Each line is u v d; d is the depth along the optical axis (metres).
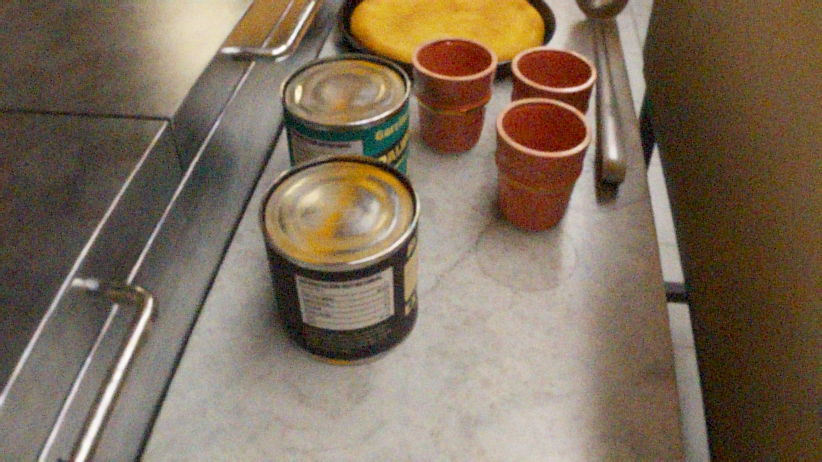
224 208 0.525
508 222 0.557
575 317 0.486
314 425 0.423
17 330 0.297
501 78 0.713
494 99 0.684
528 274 0.516
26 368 0.287
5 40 0.510
